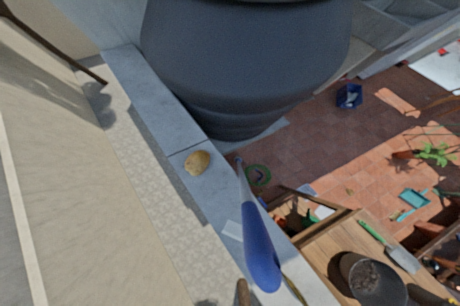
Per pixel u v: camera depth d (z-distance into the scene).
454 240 1.017
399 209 1.265
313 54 0.309
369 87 1.772
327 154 1.444
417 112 1.645
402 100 1.706
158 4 0.294
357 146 1.480
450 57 1.988
